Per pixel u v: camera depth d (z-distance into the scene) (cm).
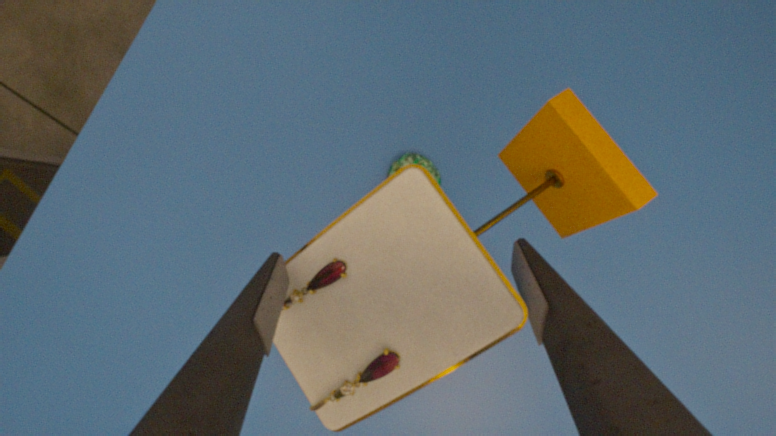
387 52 43.8
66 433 46.9
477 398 43.4
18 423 47.4
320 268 17.6
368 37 44.0
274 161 44.9
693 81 41.5
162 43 45.8
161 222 45.9
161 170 45.9
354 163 44.2
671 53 41.6
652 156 41.9
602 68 42.2
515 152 18.3
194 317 45.7
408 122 43.7
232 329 13.3
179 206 45.7
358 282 16.9
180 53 45.6
